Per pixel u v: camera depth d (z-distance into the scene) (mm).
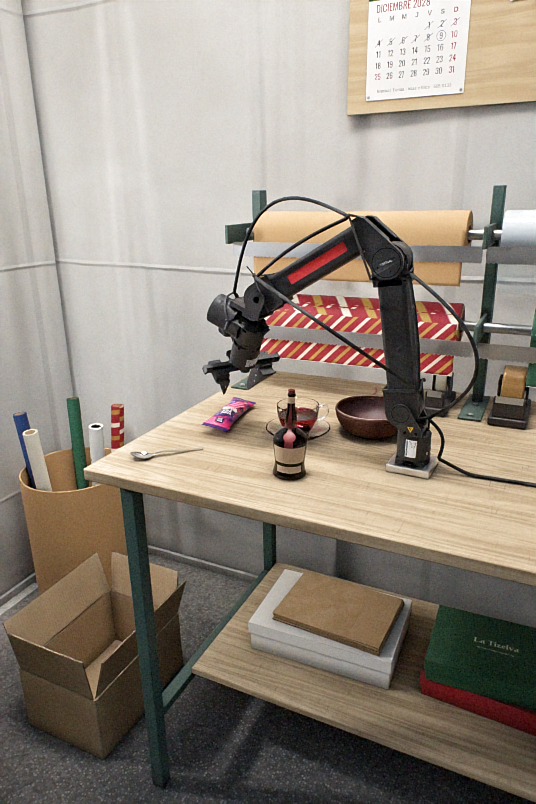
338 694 1393
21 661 1527
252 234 1498
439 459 1087
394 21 1430
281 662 1491
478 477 1067
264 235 1440
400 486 1046
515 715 1282
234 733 1577
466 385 1635
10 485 2072
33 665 1506
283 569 1861
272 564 1876
